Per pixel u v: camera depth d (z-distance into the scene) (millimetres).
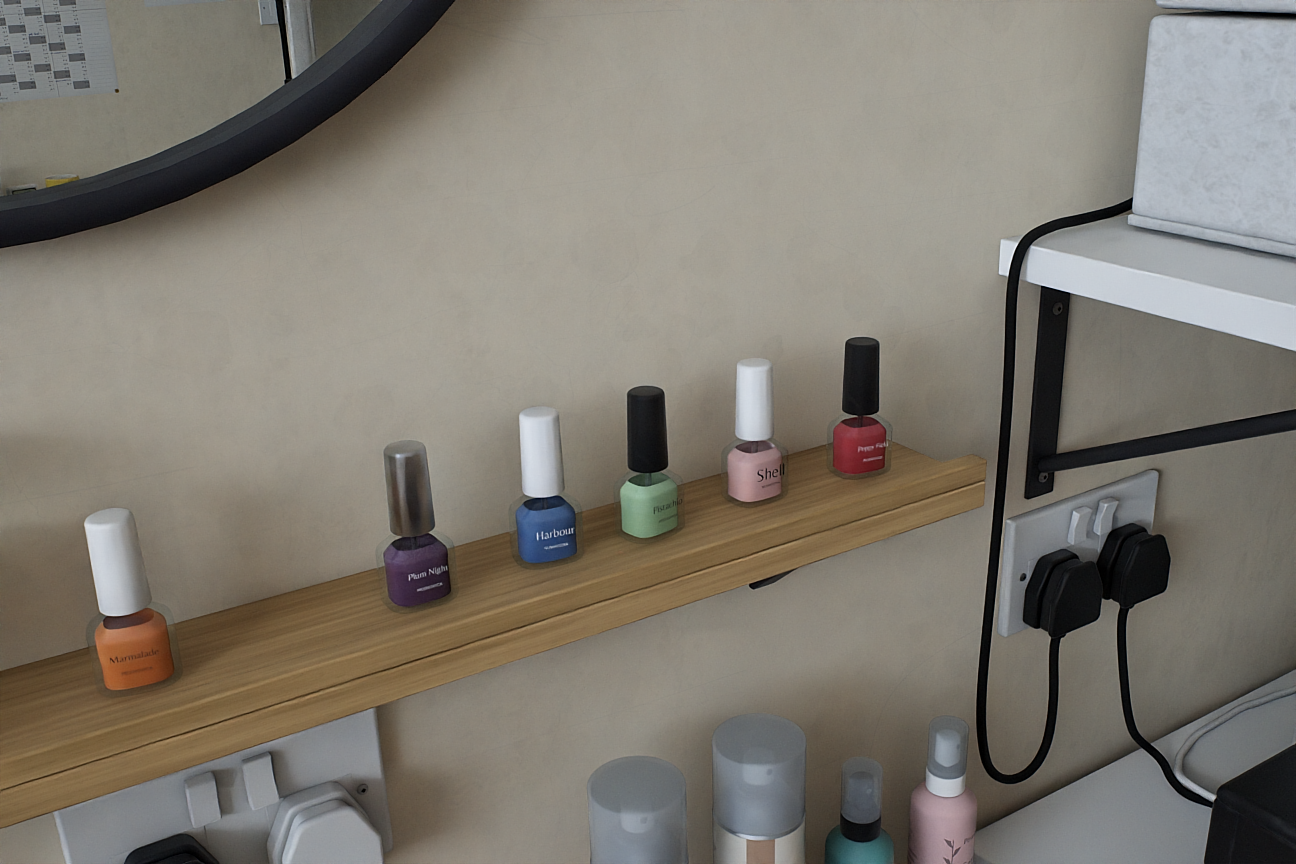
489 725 664
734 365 682
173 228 510
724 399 685
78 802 461
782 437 714
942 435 783
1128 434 883
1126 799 914
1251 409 956
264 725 492
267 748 589
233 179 517
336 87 498
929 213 725
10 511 508
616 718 709
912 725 849
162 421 530
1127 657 963
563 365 625
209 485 548
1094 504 871
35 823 550
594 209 610
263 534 568
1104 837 877
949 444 789
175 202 508
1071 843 872
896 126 694
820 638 778
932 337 754
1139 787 927
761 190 658
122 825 562
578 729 697
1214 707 1055
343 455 578
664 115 615
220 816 581
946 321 757
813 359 710
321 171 535
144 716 466
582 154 598
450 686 644
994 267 765
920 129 703
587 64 586
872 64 673
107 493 526
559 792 703
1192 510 953
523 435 579
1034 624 854
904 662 826
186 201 510
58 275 492
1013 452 823
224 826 589
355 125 537
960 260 748
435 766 654
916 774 867
